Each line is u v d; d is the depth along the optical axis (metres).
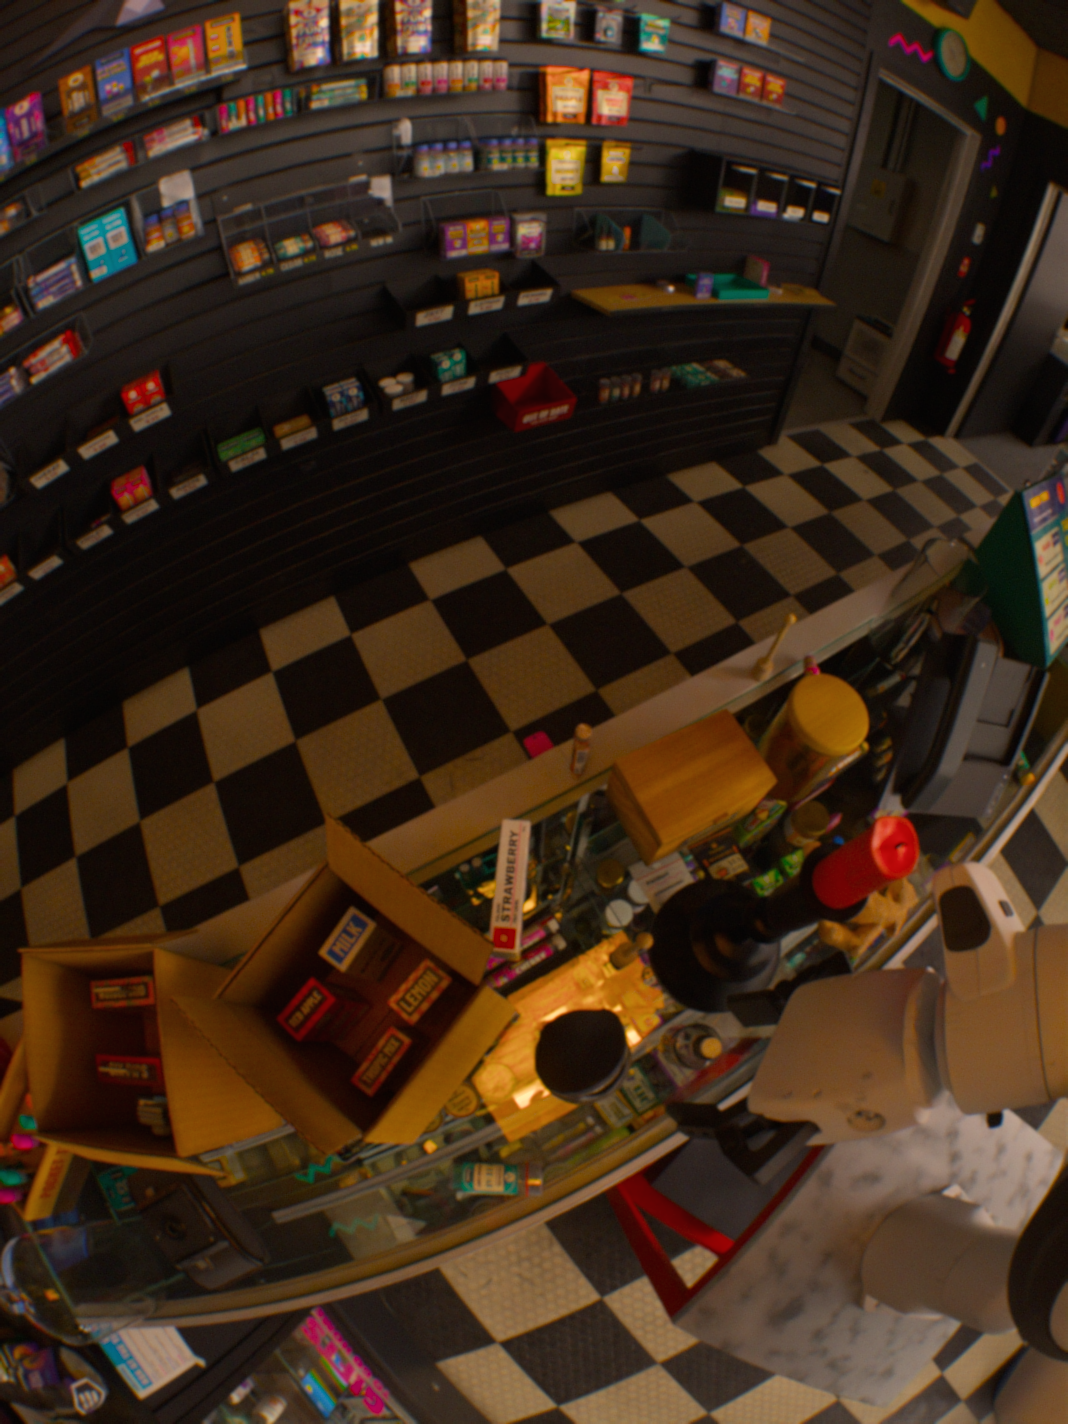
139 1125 0.335
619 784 0.523
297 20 0.376
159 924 1.341
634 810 0.512
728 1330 0.343
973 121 0.989
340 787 1.587
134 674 1.651
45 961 0.315
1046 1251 0.069
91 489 1.105
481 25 0.534
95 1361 0.175
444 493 1.858
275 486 1.476
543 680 1.790
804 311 1.855
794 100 0.946
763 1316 0.349
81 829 1.457
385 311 1.216
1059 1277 0.056
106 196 0.557
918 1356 0.271
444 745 1.666
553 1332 0.855
